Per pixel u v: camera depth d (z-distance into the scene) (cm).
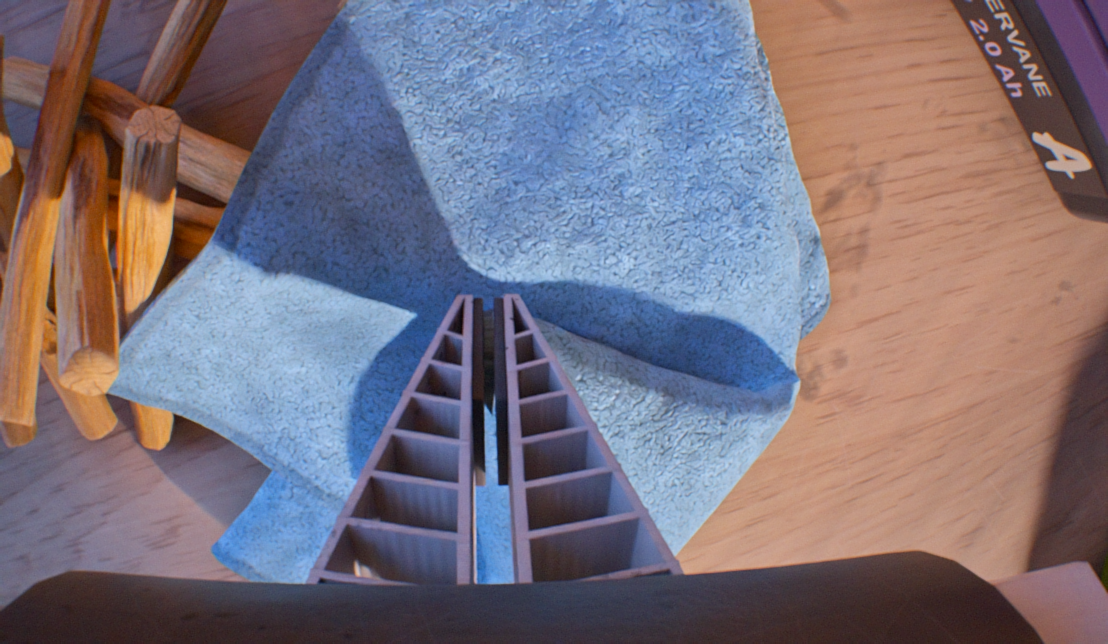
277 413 17.4
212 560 19.3
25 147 16.0
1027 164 19.7
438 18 15.4
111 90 13.9
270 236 13.0
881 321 20.2
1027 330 21.0
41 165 12.4
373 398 17.8
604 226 16.7
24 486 18.1
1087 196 18.1
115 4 15.6
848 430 20.9
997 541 22.8
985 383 21.2
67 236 11.2
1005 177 19.7
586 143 16.4
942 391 21.0
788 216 17.4
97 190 12.5
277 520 18.0
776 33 17.9
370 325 16.2
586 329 17.6
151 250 12.5
